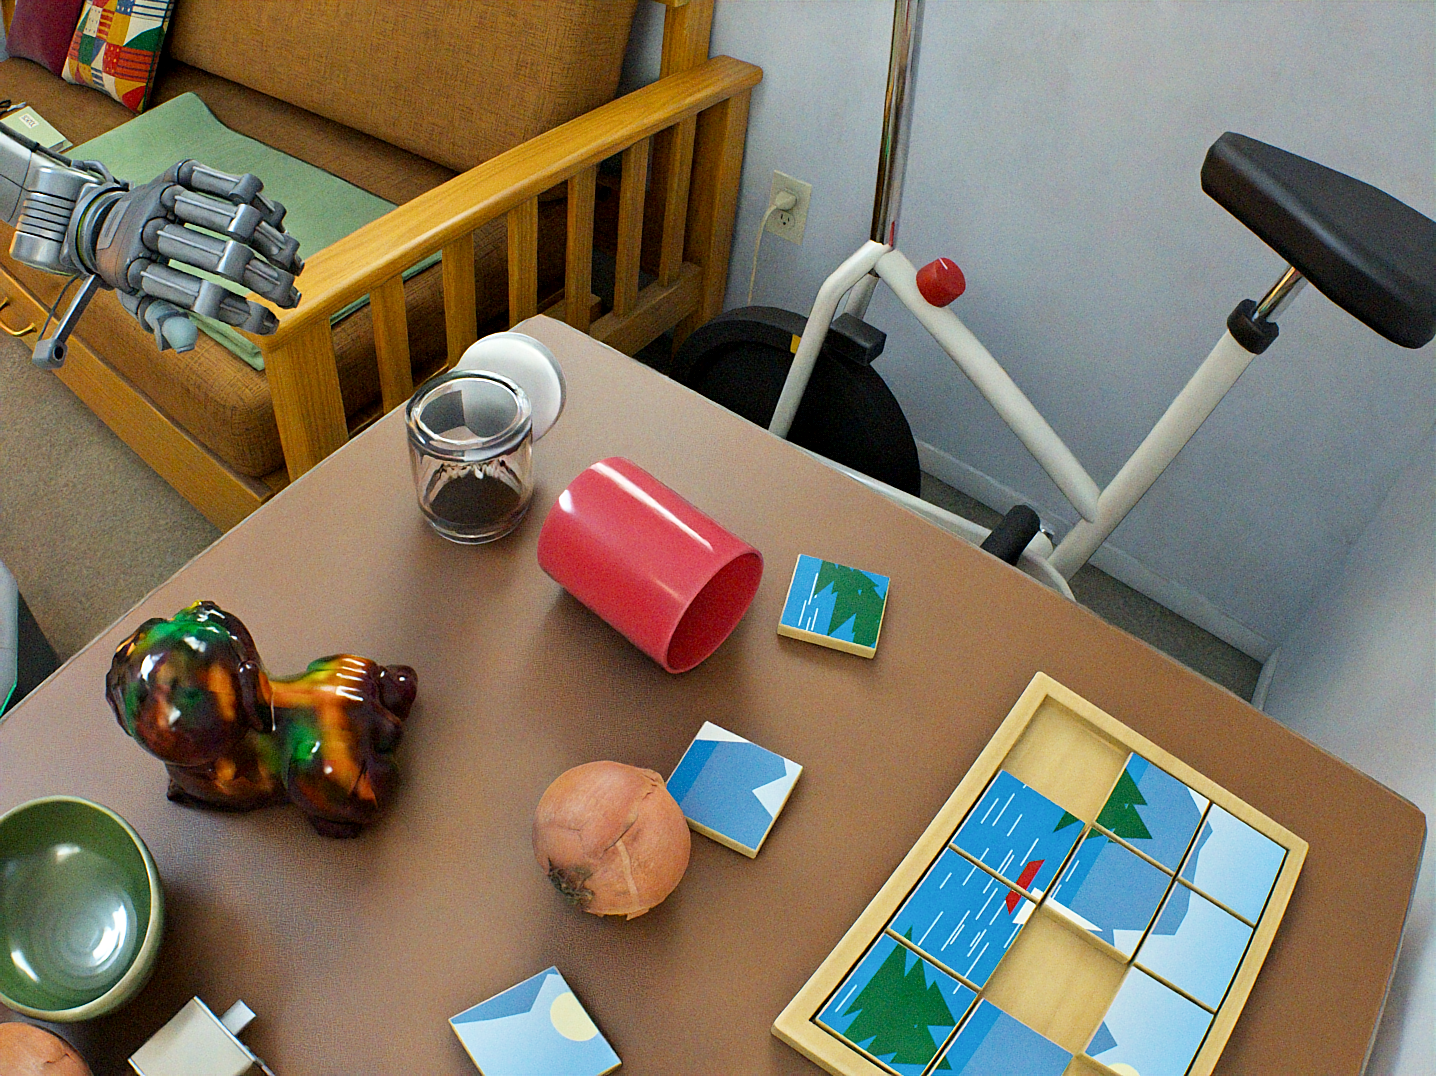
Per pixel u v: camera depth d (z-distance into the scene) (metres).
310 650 0.570
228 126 1.593
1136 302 1.361
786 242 1.674
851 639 0.604
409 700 0.514
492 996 0.448
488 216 1.143
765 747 0.560
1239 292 1.252
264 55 1.533
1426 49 0.899
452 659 0.578
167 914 0.447
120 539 1.488
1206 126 1.151
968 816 0.525
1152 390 1.423
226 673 0.439
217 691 0.432
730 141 1.533
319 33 1.446
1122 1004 0.451
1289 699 1.285
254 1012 0.421
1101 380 1.468
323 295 0.994
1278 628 1.496
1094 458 1.553
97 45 1.591
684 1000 0.457
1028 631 0.632
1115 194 1.288
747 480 0.698
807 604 0.619
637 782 0.458
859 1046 0.433
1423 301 0.654
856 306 1.222
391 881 0.482
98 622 1.376
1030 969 0.473
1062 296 1.430
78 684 0.529
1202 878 0.502
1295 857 0.512
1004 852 0.510
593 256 1.956
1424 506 1.043
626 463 0.589
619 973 0.463
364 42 1.402
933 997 0.452
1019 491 1.680
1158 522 1.541
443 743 0.540
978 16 1.251
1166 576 1.581
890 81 0.970
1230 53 1.072
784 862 0.513
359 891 0.475
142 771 0.499
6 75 1.797
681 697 0.577
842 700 0.585
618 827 0.440
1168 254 1.289
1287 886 0.499
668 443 0.715
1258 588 1.484
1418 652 0.843
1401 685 0.849
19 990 0.371
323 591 0.599
